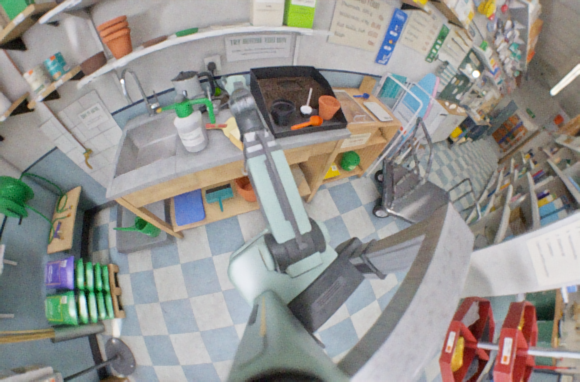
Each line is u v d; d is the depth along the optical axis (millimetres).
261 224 1438
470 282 734
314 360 79
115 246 1064
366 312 1091
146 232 1112
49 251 570
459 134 2102
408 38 753
